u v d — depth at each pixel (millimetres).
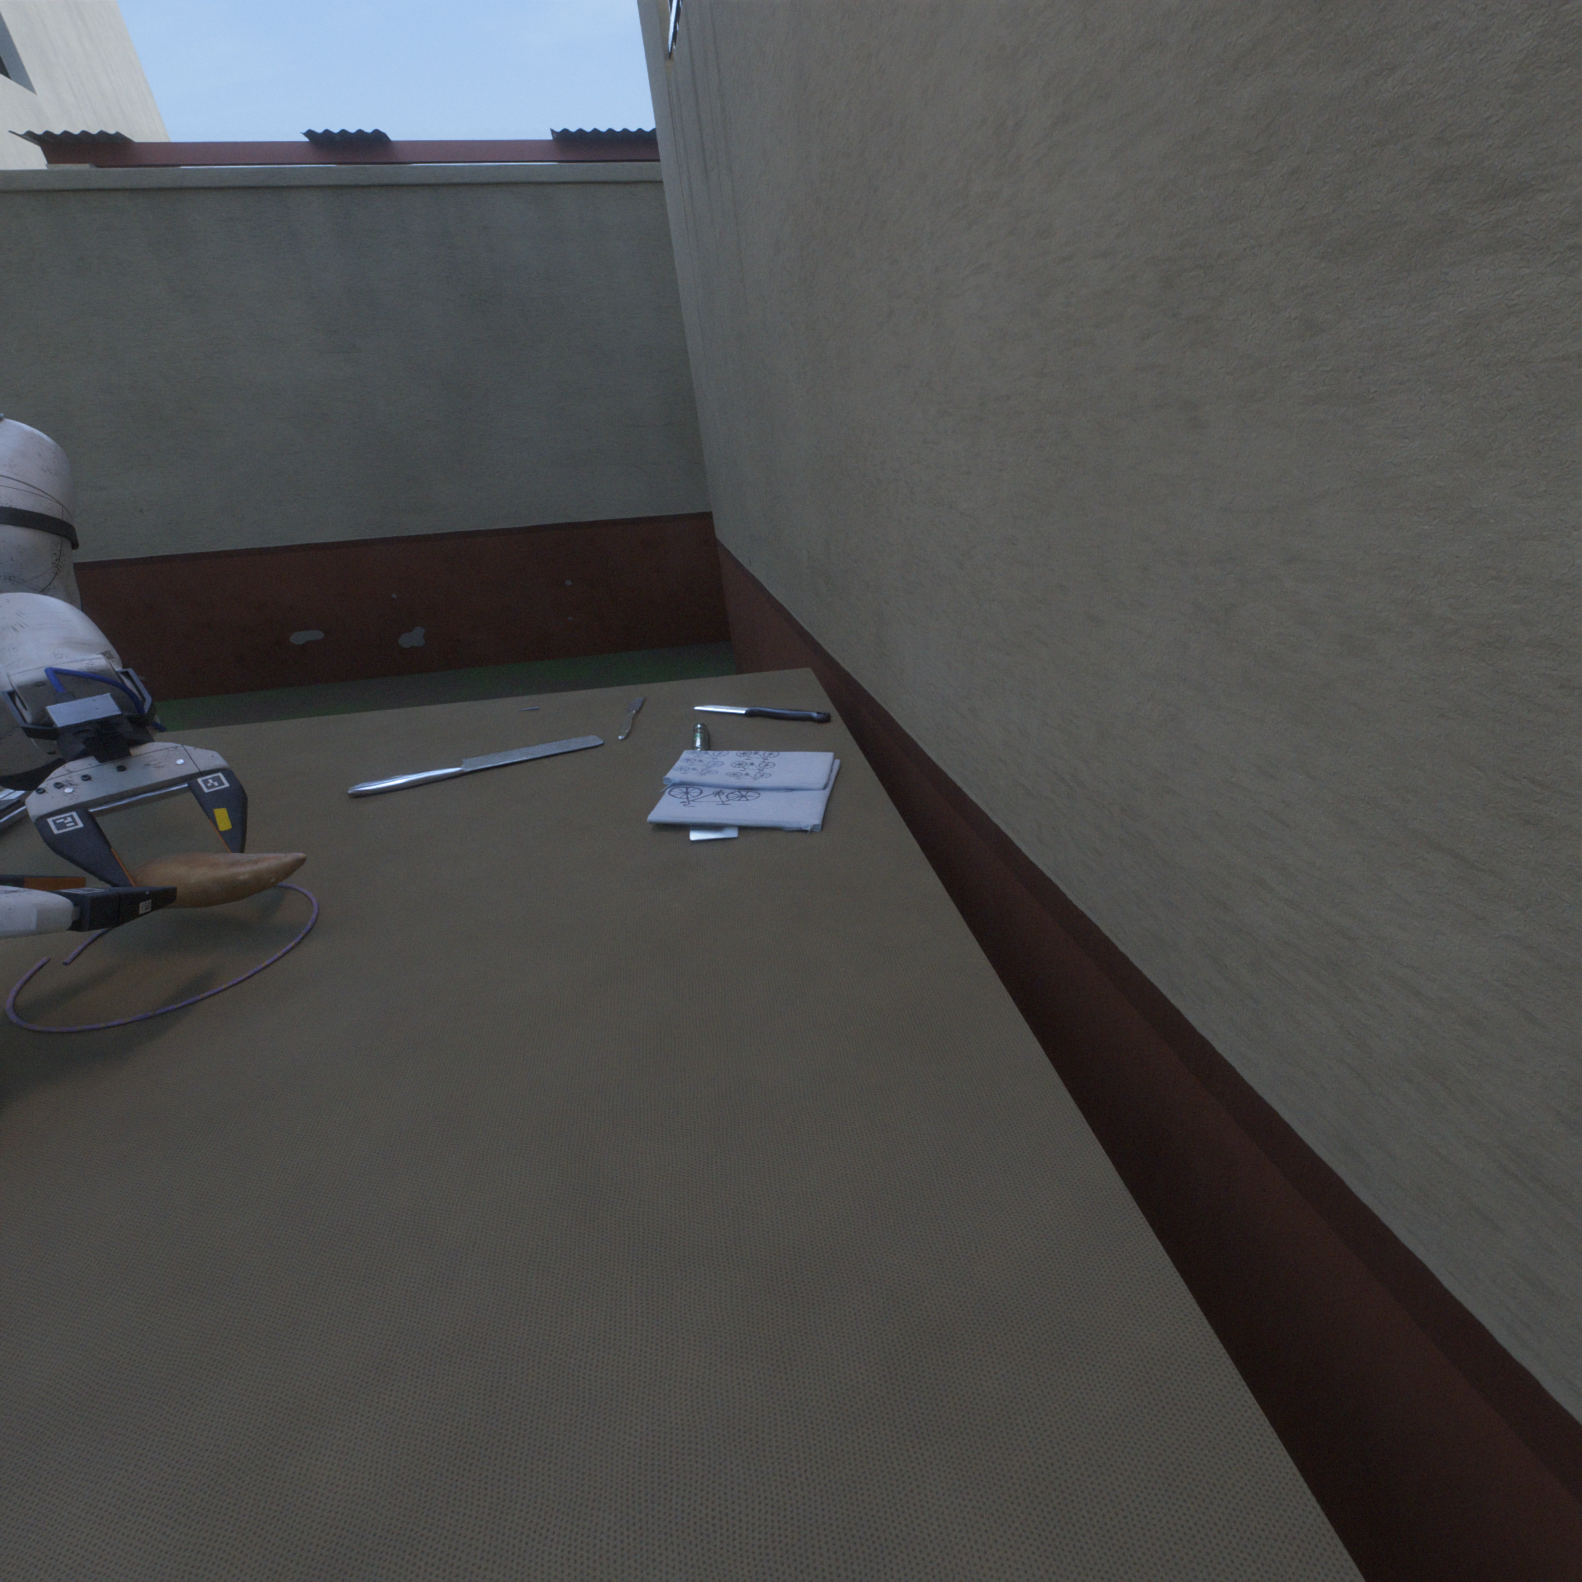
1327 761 375
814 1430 350
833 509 1205
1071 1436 343
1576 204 240
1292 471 362
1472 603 294
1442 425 292
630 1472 340
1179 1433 342
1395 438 311
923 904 721
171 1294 424
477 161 4512
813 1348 381
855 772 1001
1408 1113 369
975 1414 352
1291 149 330
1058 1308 391
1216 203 374
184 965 700
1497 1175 330
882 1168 470
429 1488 339
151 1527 332
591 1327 396
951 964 640
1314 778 384
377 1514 331
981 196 588
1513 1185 324
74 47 6562
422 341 3559
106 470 3546
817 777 953
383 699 3839
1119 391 473
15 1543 330
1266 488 378
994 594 700
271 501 3732
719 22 1328
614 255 3554
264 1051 593
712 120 1553
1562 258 246
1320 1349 464
